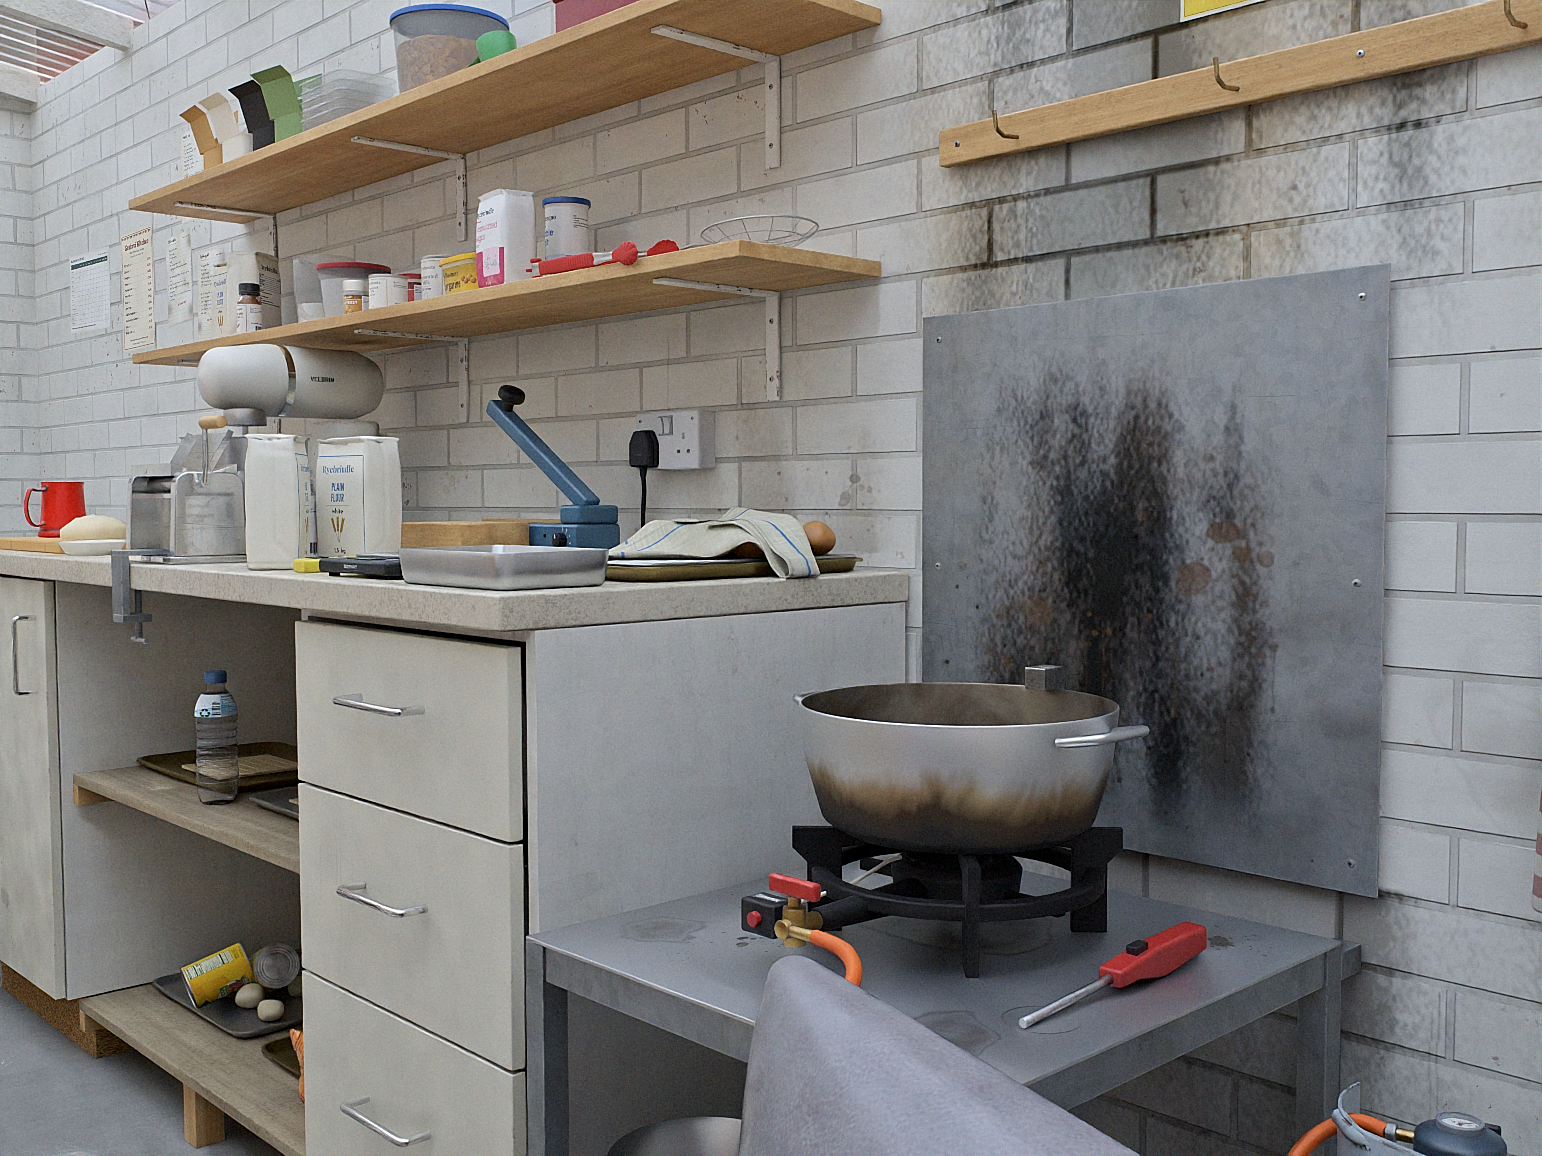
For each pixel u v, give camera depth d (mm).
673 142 2216
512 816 1531
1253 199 1546
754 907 1382
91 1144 2300
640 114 2269
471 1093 1602
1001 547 1785
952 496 1837
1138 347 1637
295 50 3078
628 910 1612
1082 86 1692
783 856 1771
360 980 1775
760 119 2078
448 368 2696
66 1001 2753
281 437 1986
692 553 1812
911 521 1905
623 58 2050
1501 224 1369
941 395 1843
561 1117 1487
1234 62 1534
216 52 3354
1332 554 1485
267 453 1979
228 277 2919
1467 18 1364
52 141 4151
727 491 2159
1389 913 1471
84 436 4060
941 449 1846
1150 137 1631
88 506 4059
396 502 2104
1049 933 1488
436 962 1645
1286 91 1494
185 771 2600
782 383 2067
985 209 1799
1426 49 1392
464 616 1534
